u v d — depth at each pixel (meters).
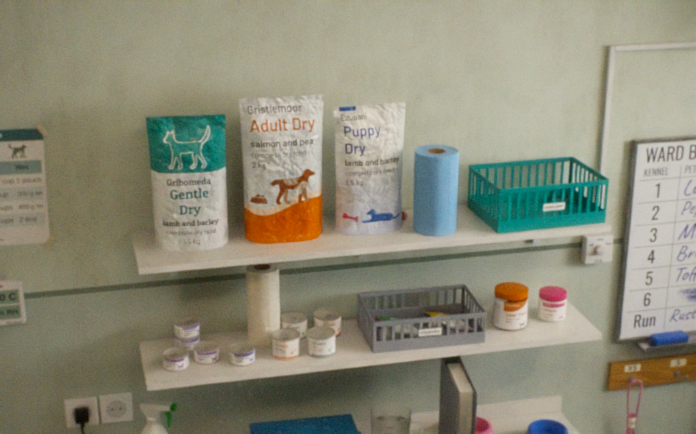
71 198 2.874
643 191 3.256
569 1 3.020
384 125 2.862
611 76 3.108
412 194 3.099
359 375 3.250
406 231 2.947
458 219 3.032
